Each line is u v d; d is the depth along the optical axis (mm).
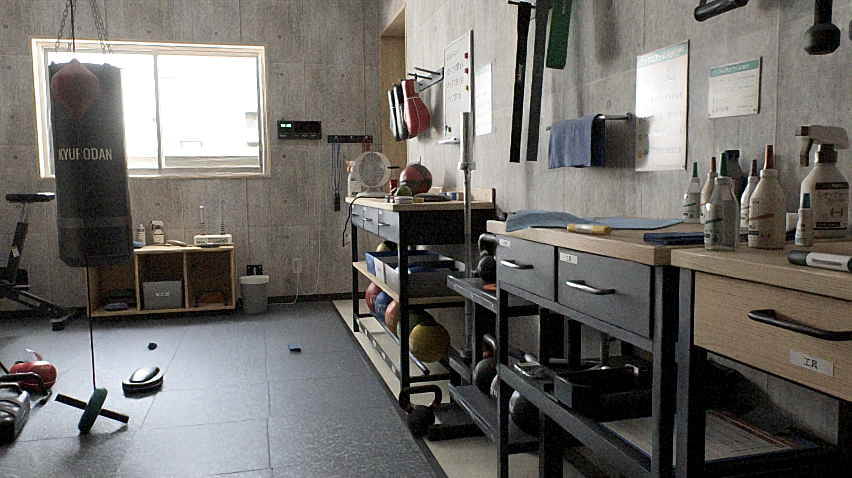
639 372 1485
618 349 1930
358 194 4059
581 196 2116
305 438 2503
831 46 1111
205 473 2212
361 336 4149
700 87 1536
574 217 1562
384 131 5338
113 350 3882
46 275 4900
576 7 2104
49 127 4930
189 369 3461
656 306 1049
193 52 5097
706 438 1232
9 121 4757
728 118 1450
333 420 2689
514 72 2618
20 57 4739
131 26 4897
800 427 1286
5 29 4702
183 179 5075
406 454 2344
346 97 5320
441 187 3657
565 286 1348
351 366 3475
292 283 5342
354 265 4160
